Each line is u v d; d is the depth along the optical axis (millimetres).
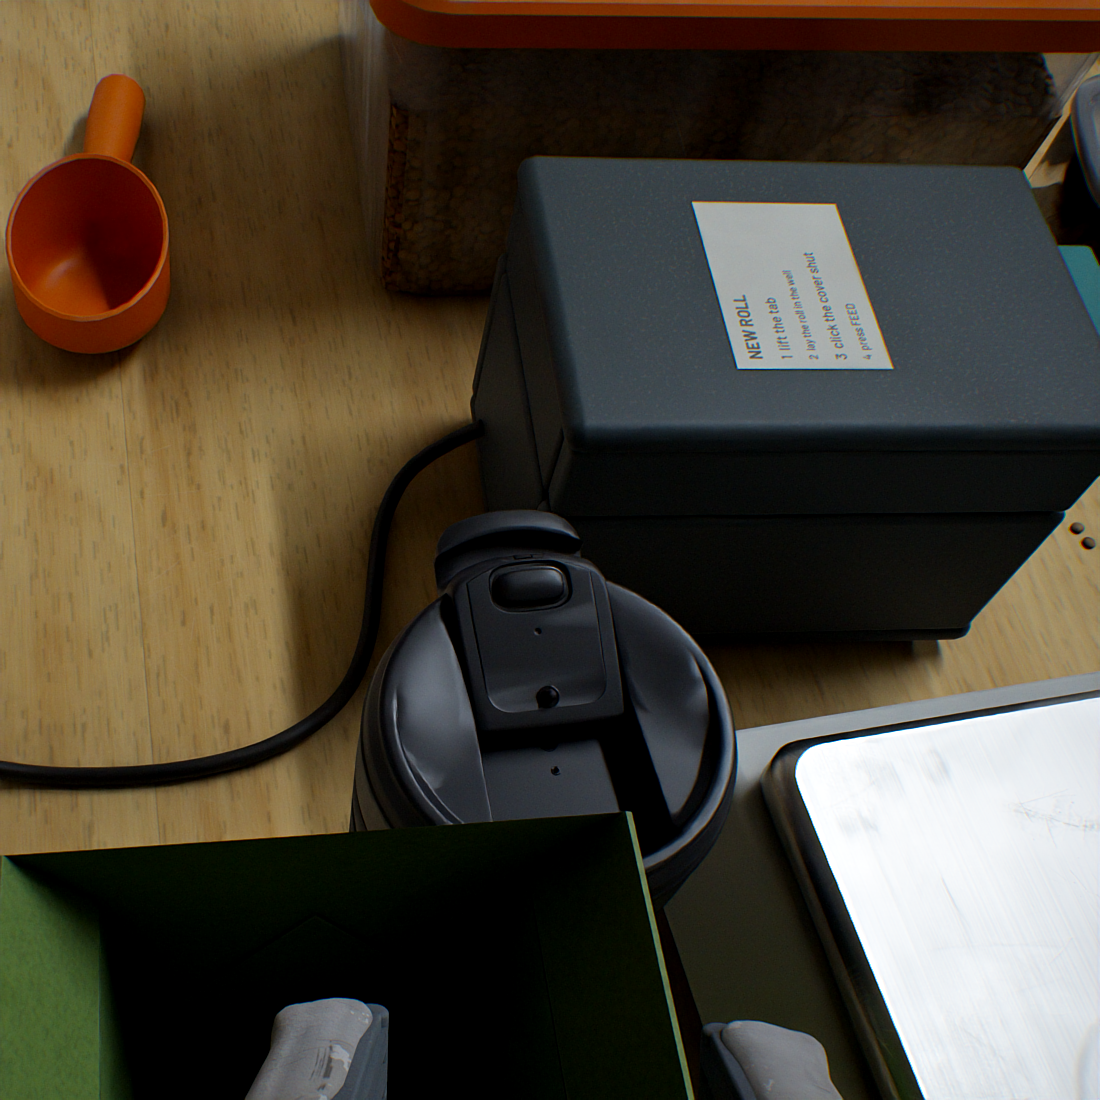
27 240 545
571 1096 201
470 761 282
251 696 476
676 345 395
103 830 445
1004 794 381
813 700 495
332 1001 152
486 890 227
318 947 242
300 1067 135
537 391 419
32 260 553
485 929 247
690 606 463
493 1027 257
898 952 354
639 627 300
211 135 626
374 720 286
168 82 643
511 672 292
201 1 677
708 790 280
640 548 428
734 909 396
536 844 210
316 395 550
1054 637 520
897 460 396
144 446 529
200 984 258
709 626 477
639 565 437
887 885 363
